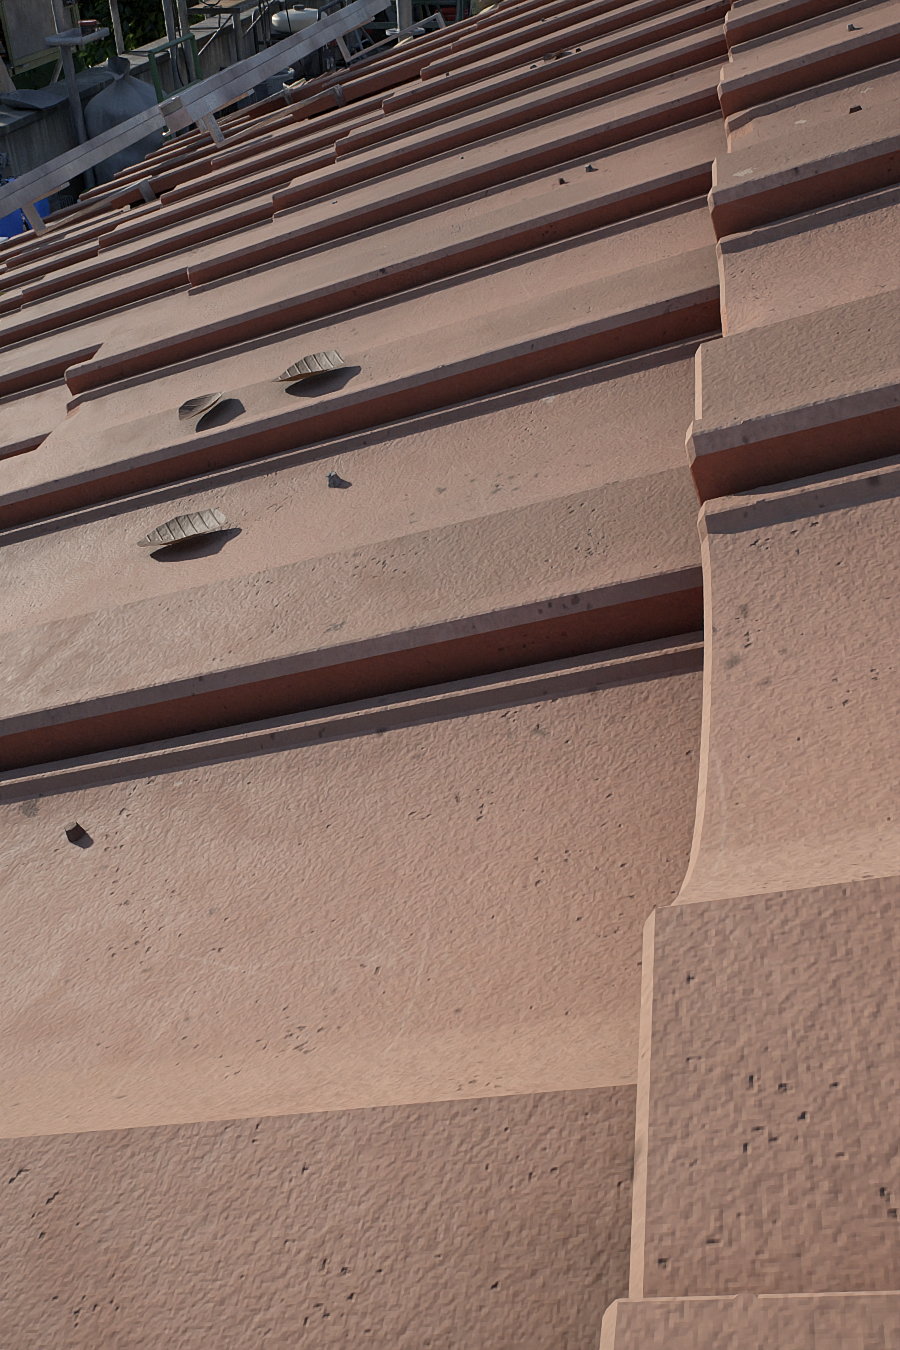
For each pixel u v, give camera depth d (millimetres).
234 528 470
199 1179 186
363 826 279
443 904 249
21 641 394
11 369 988
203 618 363
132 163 6154
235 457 507
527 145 834
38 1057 249
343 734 304
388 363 516
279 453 496
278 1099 203
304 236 852
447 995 225
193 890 282
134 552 487
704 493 269
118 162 6151
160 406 666
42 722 340
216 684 322
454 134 987
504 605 297
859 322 292
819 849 174
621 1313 111
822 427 257
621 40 1107
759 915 147
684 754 260
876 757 193
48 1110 223
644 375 440
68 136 6140
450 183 816
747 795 196
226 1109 203
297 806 293
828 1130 124
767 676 222
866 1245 115
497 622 297
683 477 326
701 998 141
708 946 146
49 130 5963
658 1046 139
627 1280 151
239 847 290
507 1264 158
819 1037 132
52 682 366
